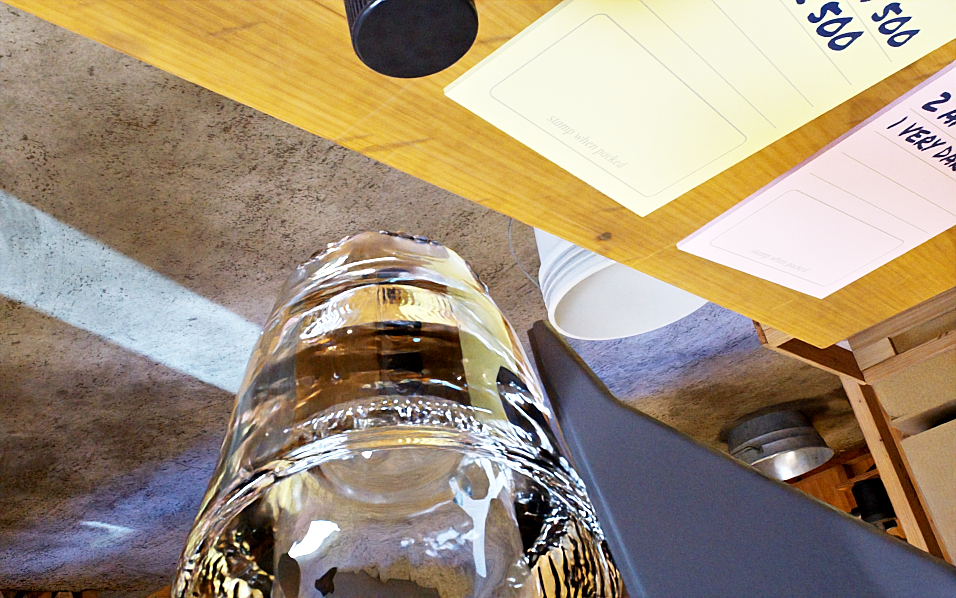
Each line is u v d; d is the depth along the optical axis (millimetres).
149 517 3160
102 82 1471
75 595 3715
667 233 359
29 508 2881
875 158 339
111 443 2603
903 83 307
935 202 378
